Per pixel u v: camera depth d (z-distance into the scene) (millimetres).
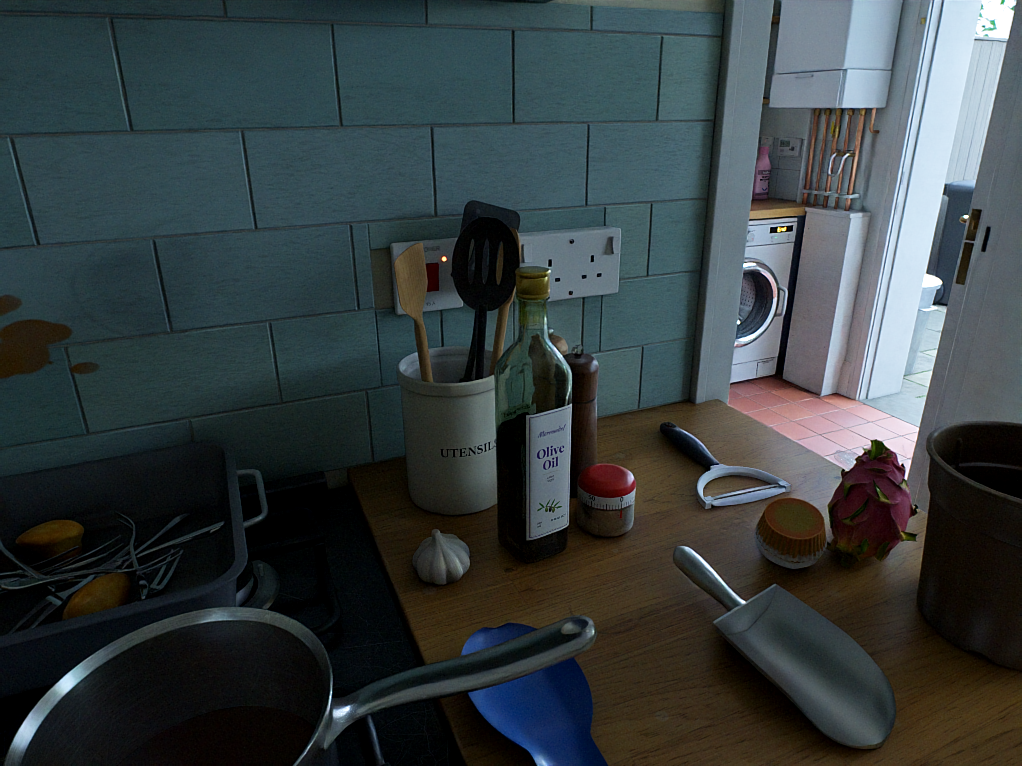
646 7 807
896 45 2817
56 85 606
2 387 669
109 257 669
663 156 880
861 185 3081
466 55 740
